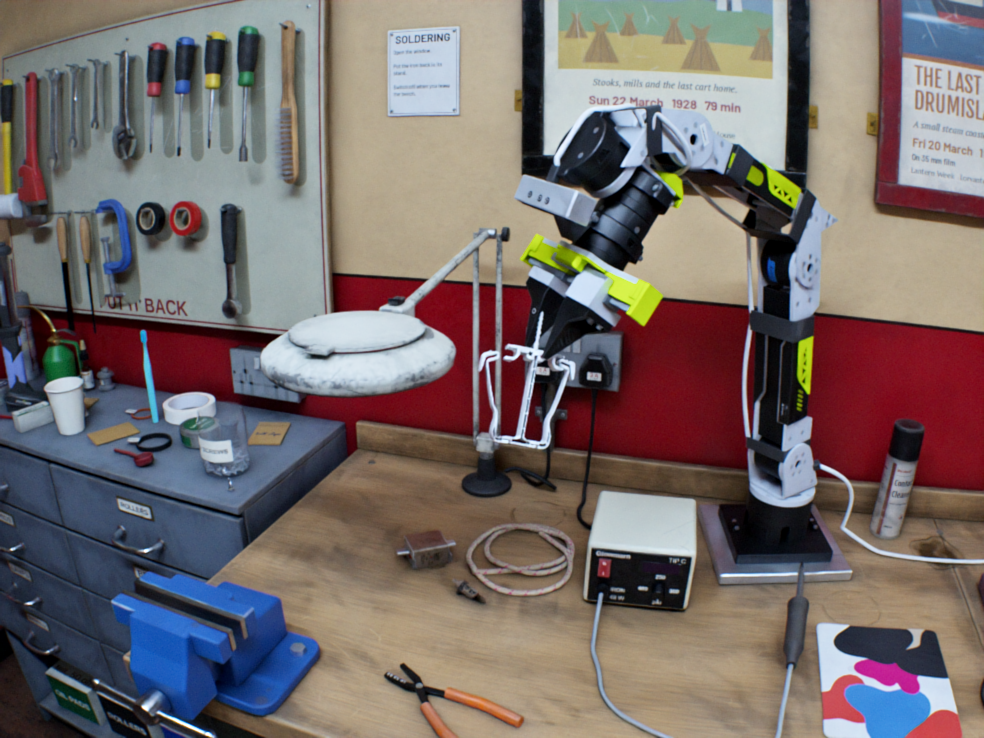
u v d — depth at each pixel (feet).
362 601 2.879
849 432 3.415
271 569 3.068
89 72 4.126
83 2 4.110
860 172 3.055
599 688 2.368
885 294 3.172
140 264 4.397
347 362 2.065
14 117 4.461
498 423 3.721
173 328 4.577
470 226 3.746
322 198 3.851
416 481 3.904
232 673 2.252
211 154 3.995
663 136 2.143
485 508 3.634
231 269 4.012
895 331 3.202
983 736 1.863
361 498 3.714
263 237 4.038
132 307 4.522
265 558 3.148
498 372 3.639
